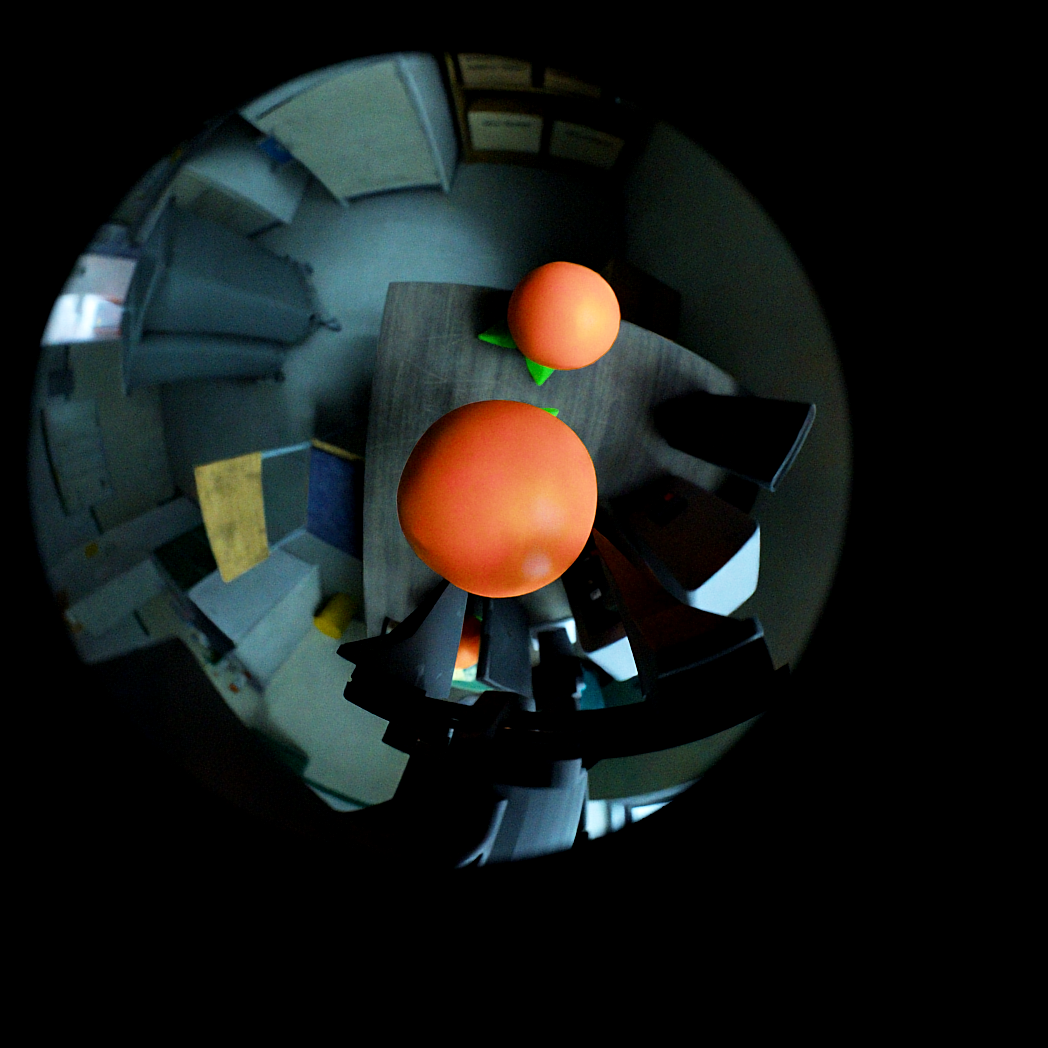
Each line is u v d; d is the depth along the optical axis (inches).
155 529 47.93
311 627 56.28
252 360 31.22
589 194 21.06
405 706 2.44
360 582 57.01
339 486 26.41
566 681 7.90
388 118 9.02
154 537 44.75
